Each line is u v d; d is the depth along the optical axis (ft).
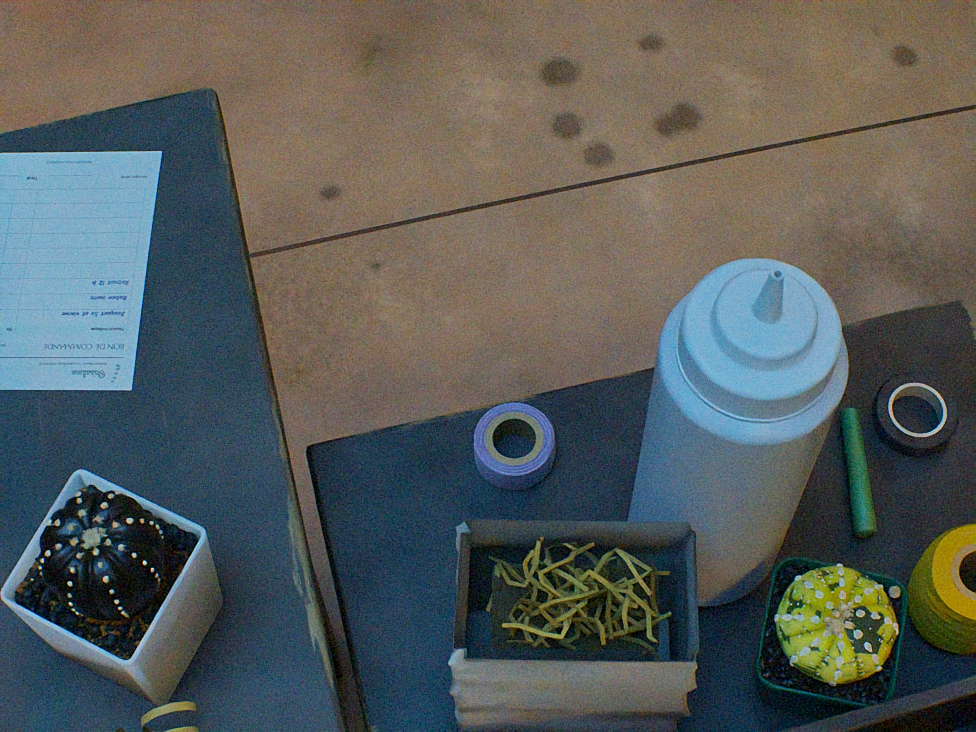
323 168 6.362
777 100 6.507
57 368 2.663
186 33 6.708
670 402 2.215
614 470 2.892
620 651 2.367
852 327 3.028
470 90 6.540
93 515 2.122
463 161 6.371
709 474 2.282
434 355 5.956
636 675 2.330
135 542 2.109
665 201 6.272
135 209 2.815
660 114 6.475
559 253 6.162
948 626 2.610
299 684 2.403
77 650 2.255
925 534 2.824
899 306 6.038
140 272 2.752
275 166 6.370
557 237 6.197
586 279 6.106
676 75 6.570
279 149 6.410
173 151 2.876
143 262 2.761
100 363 2.667
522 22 6.711
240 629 2.446
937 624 2.633
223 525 2.529
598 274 6.116
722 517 2.395
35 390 2.646
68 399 2.638
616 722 2.533
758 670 2.490
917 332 3.021
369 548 2.824
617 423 2.937
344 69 6.600
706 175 6.330
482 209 6.261
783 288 2.060
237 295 2.730
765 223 6.221
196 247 2.777
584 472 2.891
